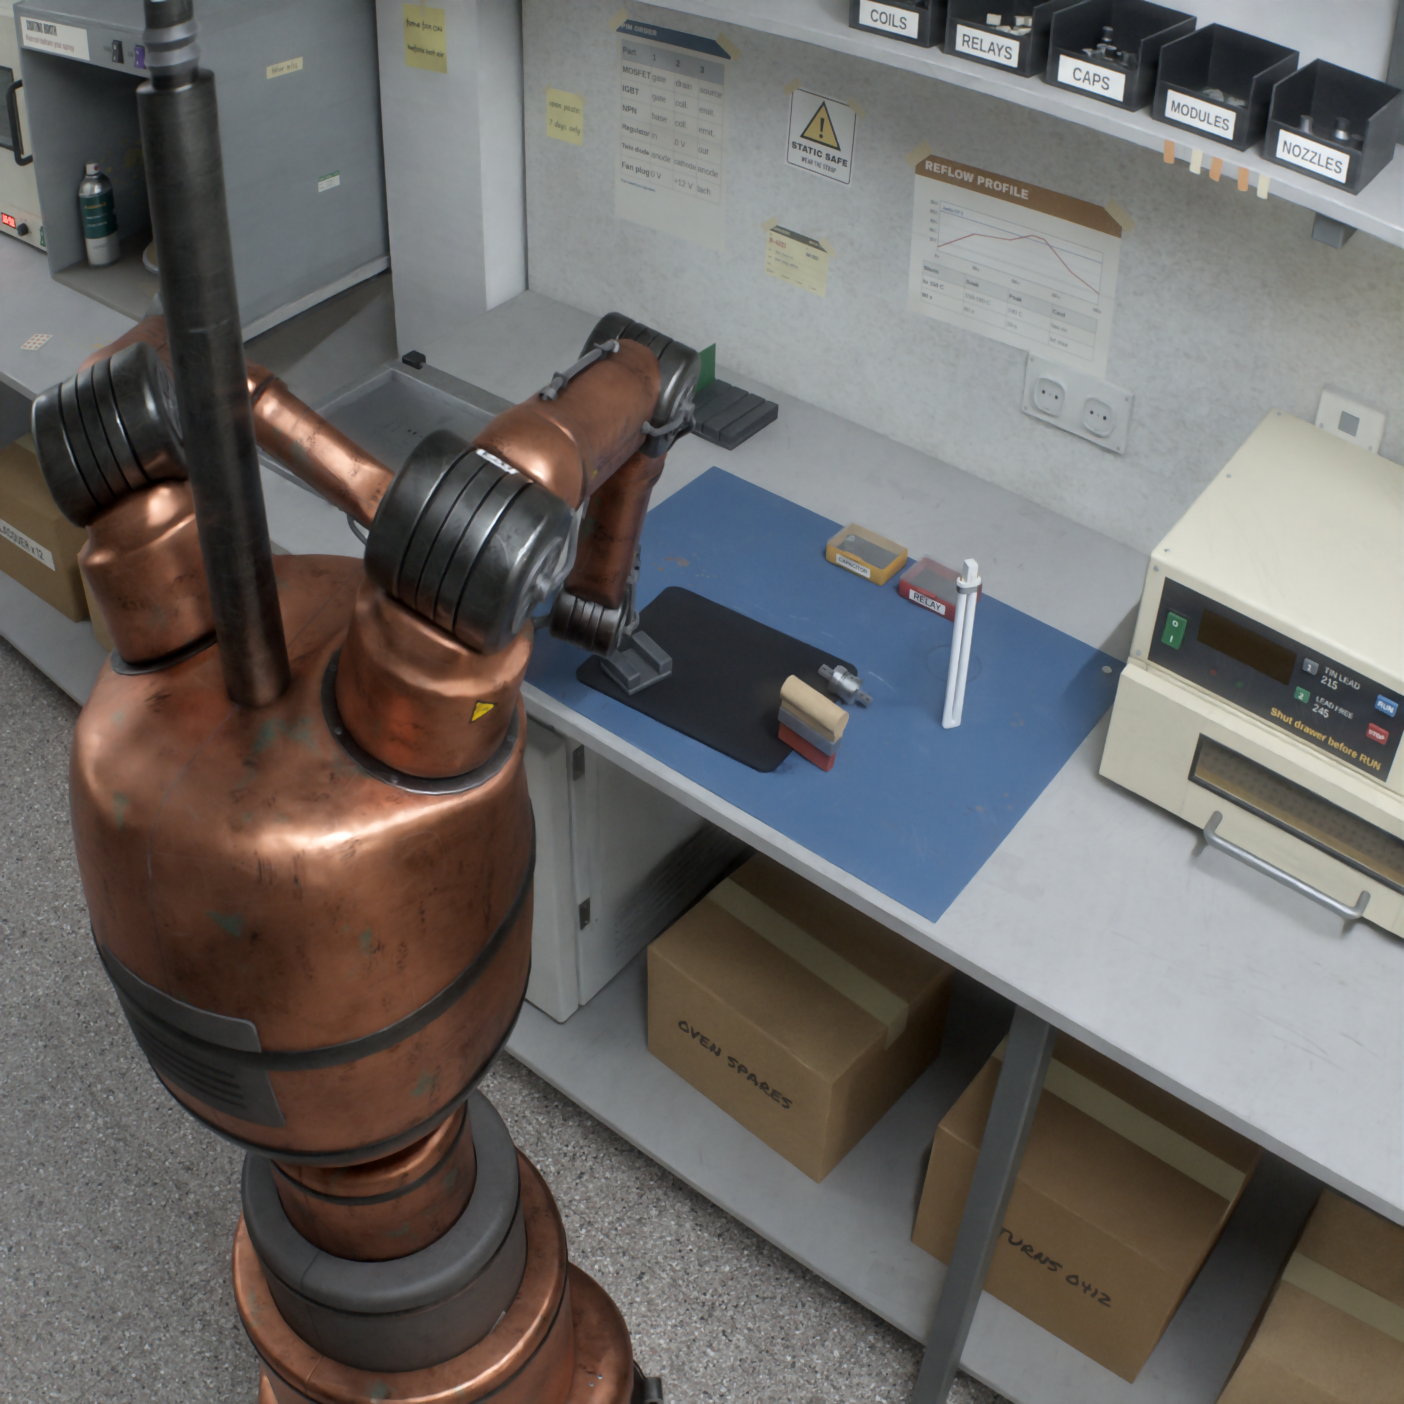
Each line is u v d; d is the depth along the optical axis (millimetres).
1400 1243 1813
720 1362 2061
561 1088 2252
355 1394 1491
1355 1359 1689
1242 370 1714
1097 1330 1868
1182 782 1520
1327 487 1559
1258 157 1366
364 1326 1457
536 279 2426
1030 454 1979
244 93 2160
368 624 1048
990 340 1934
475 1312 1517
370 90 2367
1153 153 1654
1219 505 1520
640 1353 2069
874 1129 2199
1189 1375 1879
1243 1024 1364
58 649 2983
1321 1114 1283
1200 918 1465
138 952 1100
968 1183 1904
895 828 1551
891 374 2066
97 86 2426
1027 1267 1904
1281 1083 1312
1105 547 1937
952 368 1995
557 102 2212
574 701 1686
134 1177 2238
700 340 2263
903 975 2126
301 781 1068
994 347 1936
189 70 846
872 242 1980
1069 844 1541
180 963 1080
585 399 1132
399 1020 1144
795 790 1590
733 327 2209
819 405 2175
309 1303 1451
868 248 1989
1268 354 1680
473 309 2448
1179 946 1438
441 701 1043
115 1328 2034
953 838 1542
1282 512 1517
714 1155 2163
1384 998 1383
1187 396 1782
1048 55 1460
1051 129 1727
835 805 1575
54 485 1091
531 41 2184
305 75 2242
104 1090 2358
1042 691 1716
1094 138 1695
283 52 2186
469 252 2389
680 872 2425
